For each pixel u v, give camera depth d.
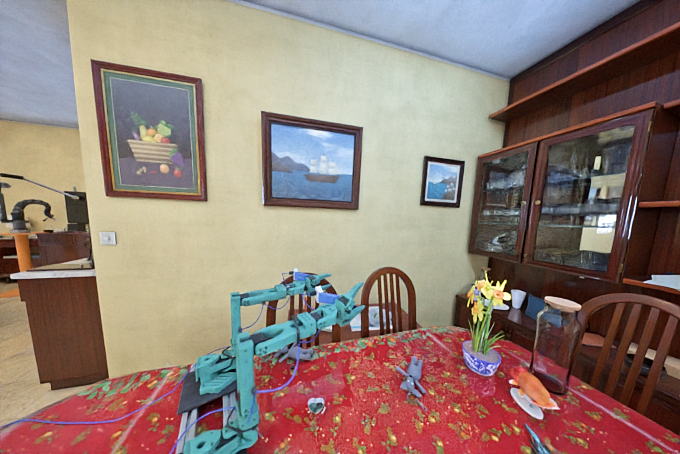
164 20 1.121
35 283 1.166
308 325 0.408
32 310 1.176
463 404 0.526
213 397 0.483
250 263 1.408
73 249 3.034
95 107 1.074
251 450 0.407
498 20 1.258
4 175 1.063
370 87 1.464
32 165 3.098
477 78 1.683
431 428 0.463
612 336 0.725
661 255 1.039
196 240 1.304
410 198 1.664
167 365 1.355
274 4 1.220
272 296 0.575
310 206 1.431
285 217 1.429
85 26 1.042
